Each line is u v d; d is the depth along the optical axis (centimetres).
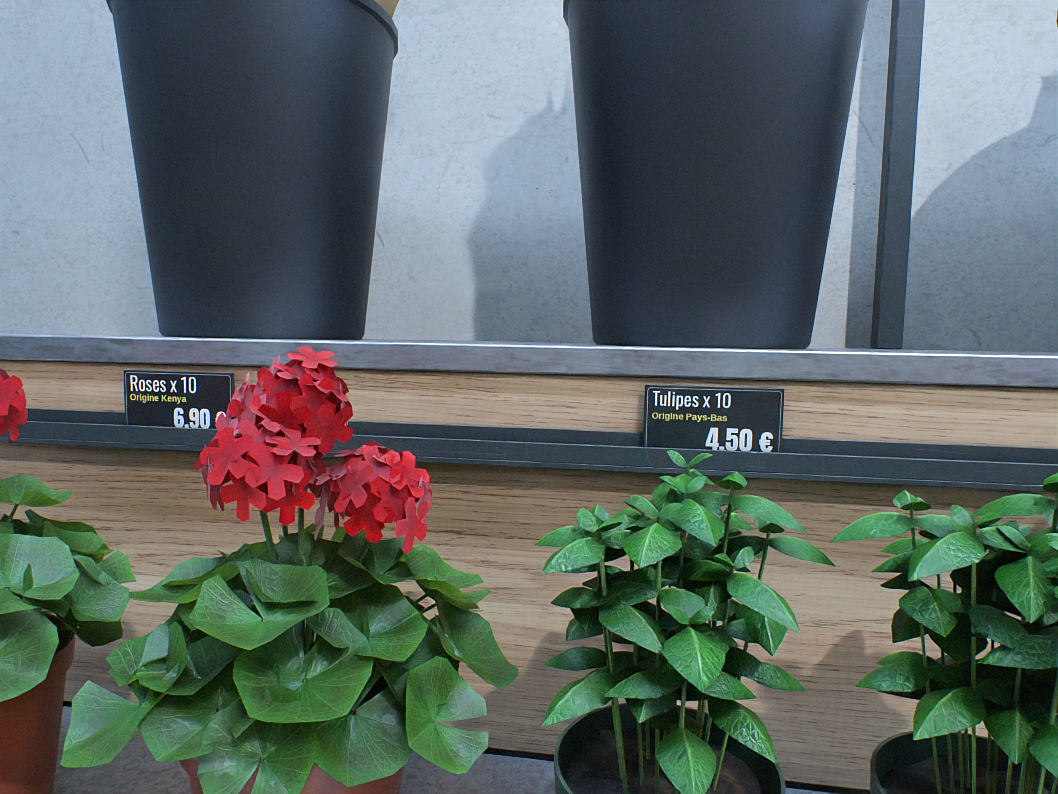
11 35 83.0
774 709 46.8
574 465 46.2
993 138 67.6
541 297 75.7
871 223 69.9
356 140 57.2
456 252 76.8
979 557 28.1
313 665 31.8
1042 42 66.2
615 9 47.9
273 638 29.3
